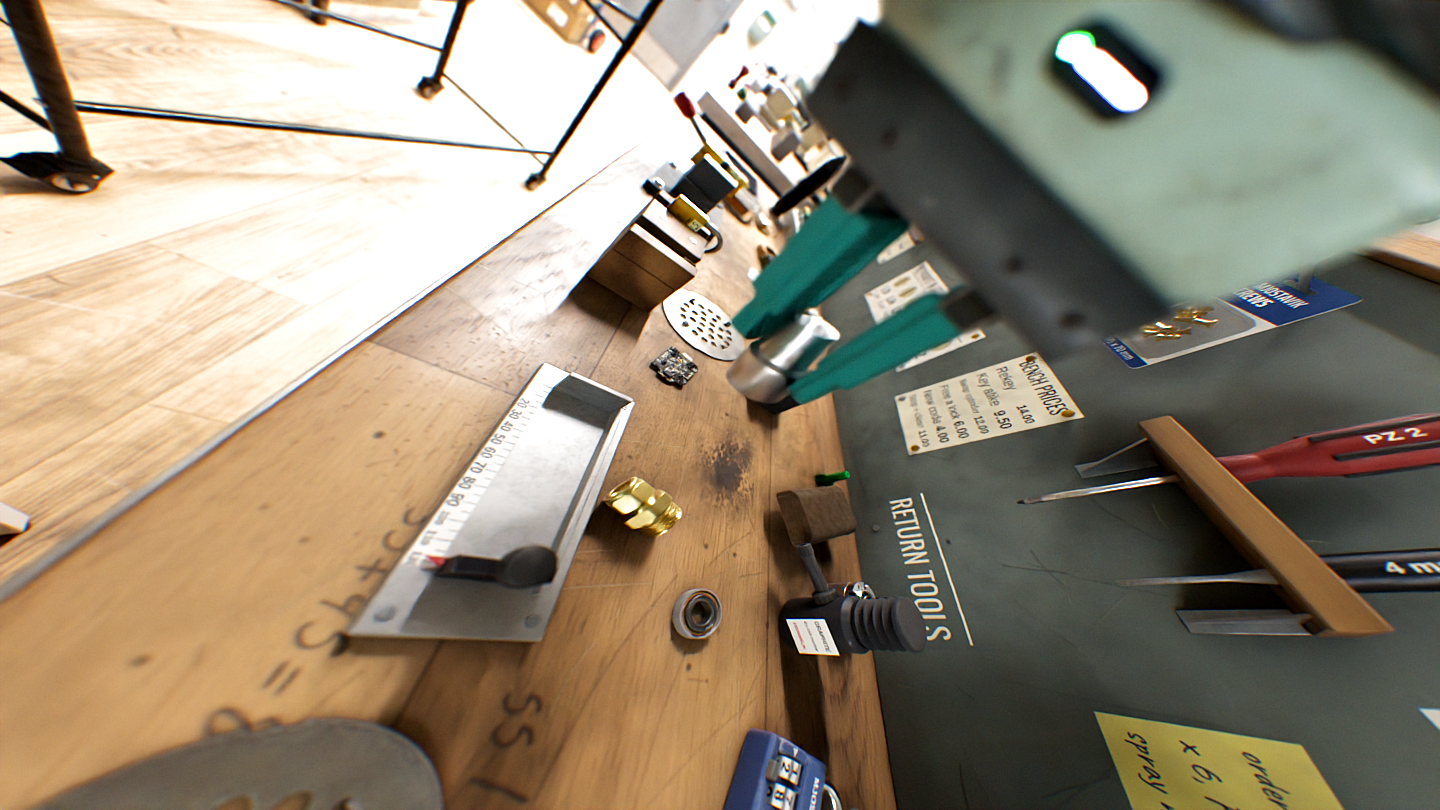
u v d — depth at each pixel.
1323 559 0.180
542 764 0.145
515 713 0.147
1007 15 0.060
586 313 0.284
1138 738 0.206
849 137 0.084
